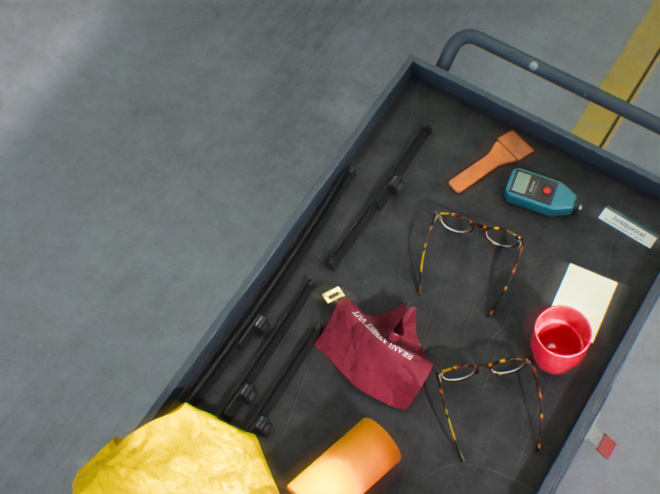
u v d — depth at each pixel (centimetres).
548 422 187.7
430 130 211.5
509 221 204.0
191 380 189.9
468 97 213.9
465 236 202.6
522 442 186.1
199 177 309.0
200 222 303.0
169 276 295.9
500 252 201.3
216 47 328.0
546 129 209.1
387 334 187.2
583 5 336.8
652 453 277.2
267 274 198.7
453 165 209.0
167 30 330.3
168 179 308.6
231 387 189.4
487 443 185.9
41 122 315.9
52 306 291.6
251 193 307.1
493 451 185.4
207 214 304.1
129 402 280.7
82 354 286.0
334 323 191.1
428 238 202.3
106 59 325.5
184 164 310.7
